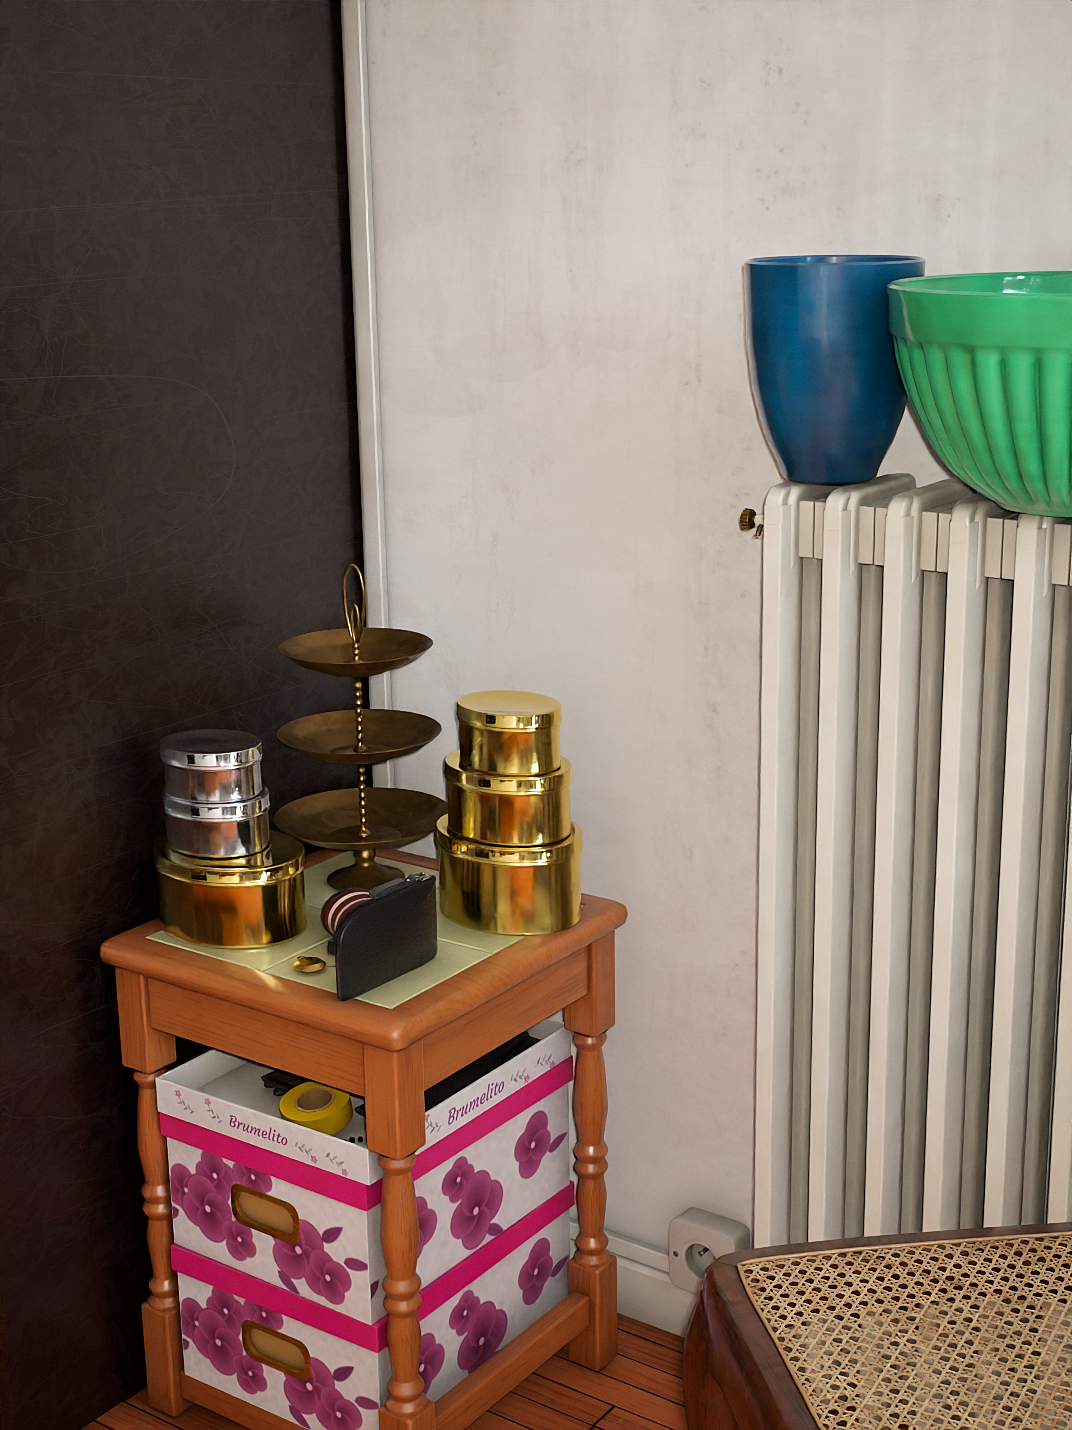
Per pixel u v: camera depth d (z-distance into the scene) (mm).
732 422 1895
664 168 1876
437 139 2020
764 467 1886
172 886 1914
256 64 1962
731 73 1813
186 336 1937
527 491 2055
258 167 1984
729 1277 1457
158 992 1917
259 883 1887
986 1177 1684
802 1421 1289
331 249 2088
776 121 1798
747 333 1660
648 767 2045
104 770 1930
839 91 1757
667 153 1870
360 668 1948
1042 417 1418
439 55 1995
